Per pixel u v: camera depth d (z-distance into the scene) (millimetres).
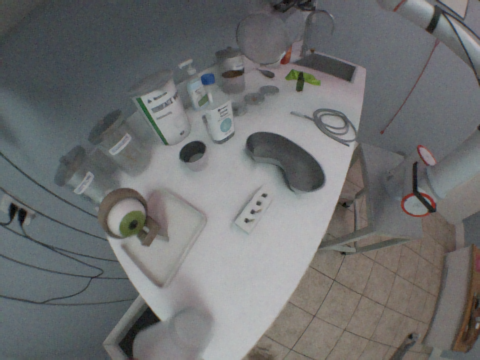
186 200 309
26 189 121
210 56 463
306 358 586
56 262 219
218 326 181
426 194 248
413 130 868
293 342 674
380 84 851
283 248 250
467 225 620
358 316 701
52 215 208
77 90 182
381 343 508
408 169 350
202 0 280
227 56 402
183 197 313
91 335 349
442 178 201
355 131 399
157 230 216
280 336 710
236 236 266
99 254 404
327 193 302
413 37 395
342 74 934
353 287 834
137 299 732
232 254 249
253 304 202
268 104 485
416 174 295
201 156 306
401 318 574
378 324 617
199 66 454
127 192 186
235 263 241
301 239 256
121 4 136
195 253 251
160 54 317
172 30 293
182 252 248
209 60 471
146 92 248
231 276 229
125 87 292
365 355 489
